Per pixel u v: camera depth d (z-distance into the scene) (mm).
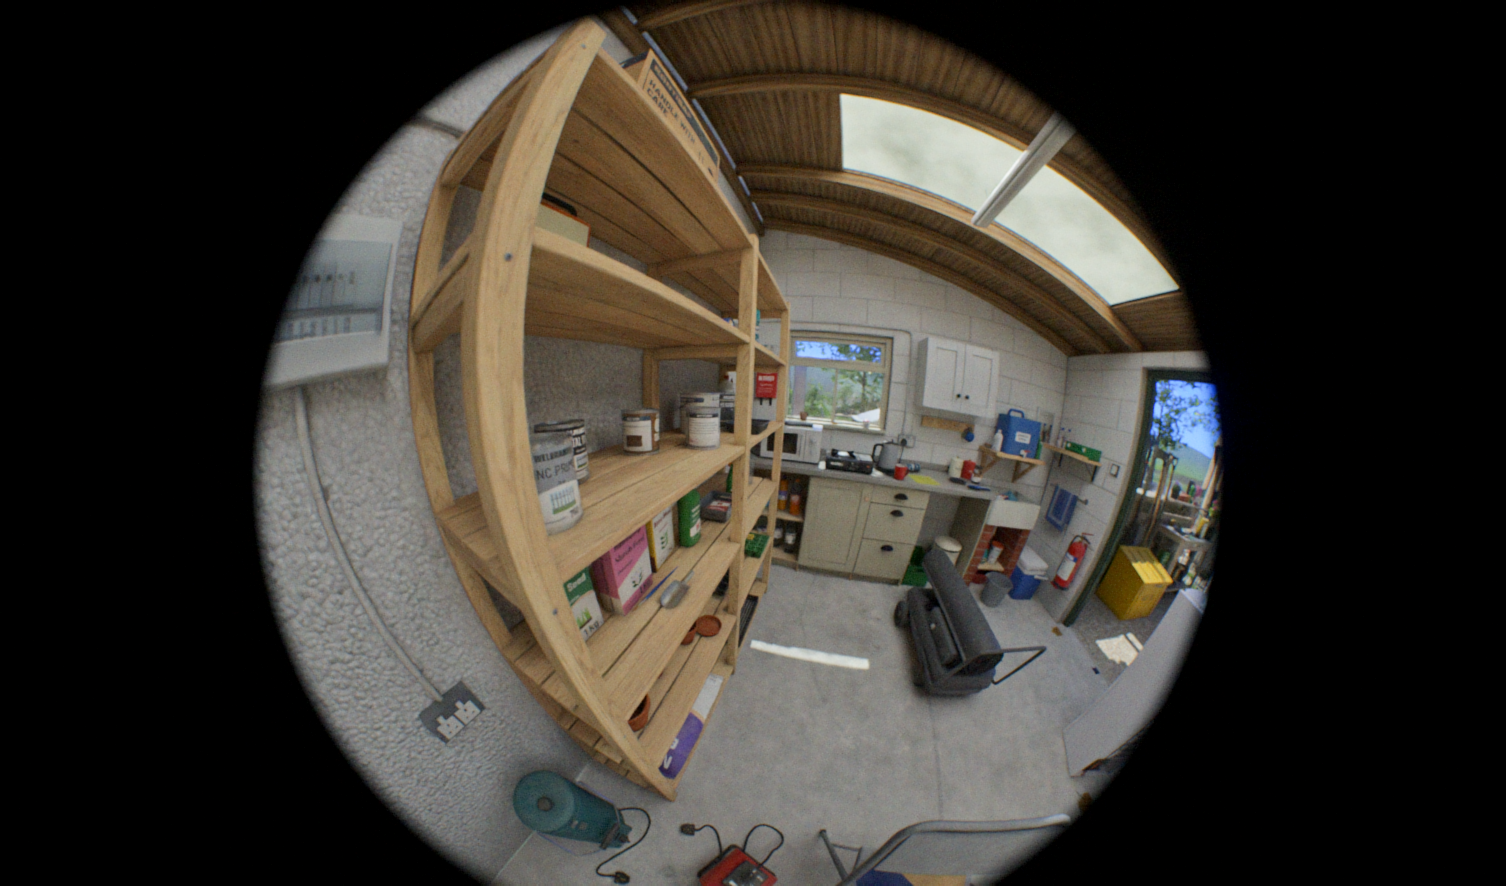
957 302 1536
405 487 273
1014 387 1539
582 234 378
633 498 440
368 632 163
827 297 1898
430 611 301
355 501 178
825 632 1525
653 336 656
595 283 267
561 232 334
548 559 229
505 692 435
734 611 1082
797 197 1325
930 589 1511
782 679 1212
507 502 183
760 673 1253
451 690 291
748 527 1091
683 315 458
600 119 168
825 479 1850
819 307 1944
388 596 220
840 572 2069
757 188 1363
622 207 429
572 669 251
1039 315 1179
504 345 157
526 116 66
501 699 417
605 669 449
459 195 191
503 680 439
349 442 164
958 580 1229
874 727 880
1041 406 1466
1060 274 661
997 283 1220
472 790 216
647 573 706
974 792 407
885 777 627
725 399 1168
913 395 1897
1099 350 827
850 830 437
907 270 1603
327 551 119
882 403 2046
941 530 2087
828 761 755
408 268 180
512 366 169
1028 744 477
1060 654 853
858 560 1928
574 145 208
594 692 284
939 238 1117
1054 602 1200
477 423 156
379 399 207
